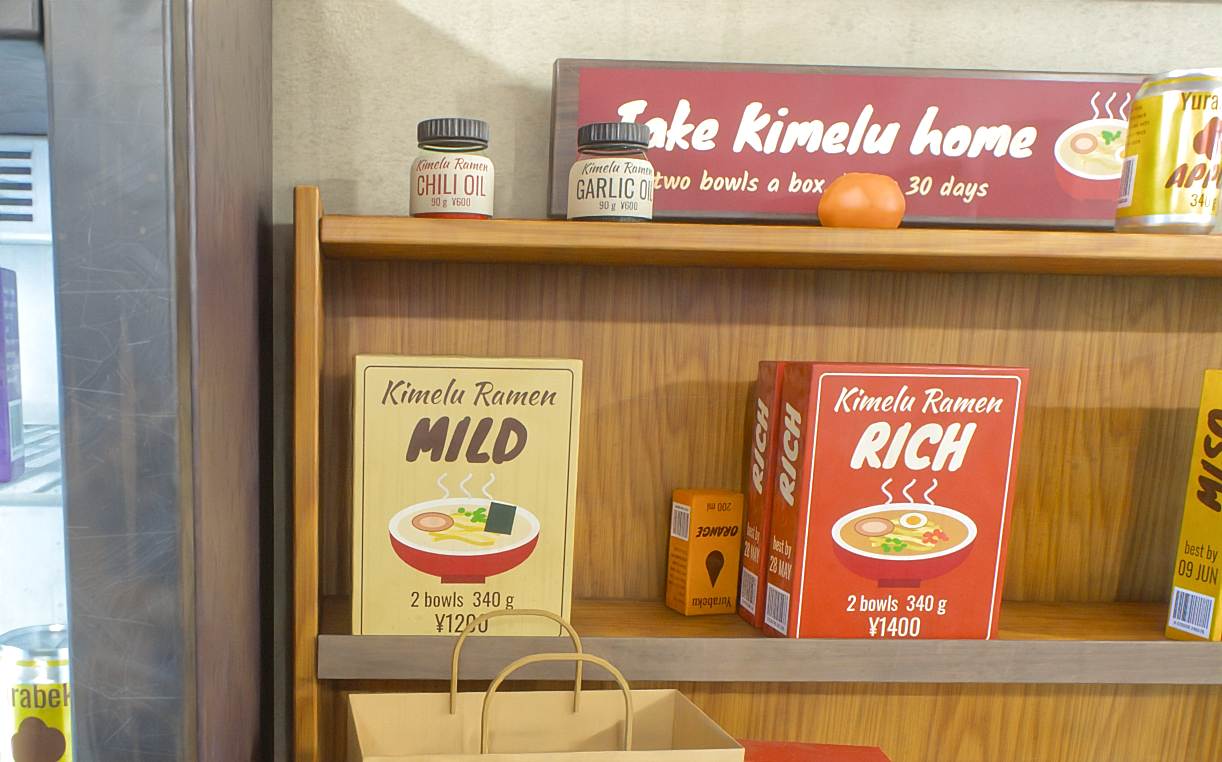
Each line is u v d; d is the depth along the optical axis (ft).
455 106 3.240
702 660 2.855
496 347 3.307
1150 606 3.462
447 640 2.821
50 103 1.427
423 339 3.296
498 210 3.299
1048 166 3.204
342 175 3.265
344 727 3.516
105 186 1.446
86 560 1.538
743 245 2.673
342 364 3.301
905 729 3.583
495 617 2.865
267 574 3.100
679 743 2.753
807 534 2.840
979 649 2.875
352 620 2.843
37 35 1.414
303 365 2.692
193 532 1.695
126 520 1.530
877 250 2.687
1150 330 3.365
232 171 2.084
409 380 2.735
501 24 3.202
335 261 3.244
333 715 3.507
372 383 2.730
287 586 3.494
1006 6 3.240
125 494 1.523
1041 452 3.425
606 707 2.766
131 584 1.547
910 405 2.794
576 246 2.663
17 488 3.129
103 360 1.488
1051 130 3.185
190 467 1.618
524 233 2.651
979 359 3.364
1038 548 3.483
